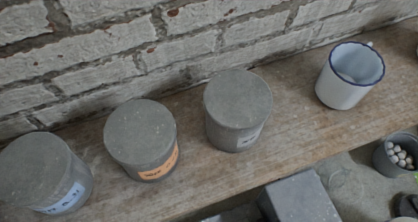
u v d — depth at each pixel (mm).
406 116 515
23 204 357
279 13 466
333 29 563
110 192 463
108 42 392
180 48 454
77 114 504
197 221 941
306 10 484
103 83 460
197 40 452
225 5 411
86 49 389
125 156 383
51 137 396
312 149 490
